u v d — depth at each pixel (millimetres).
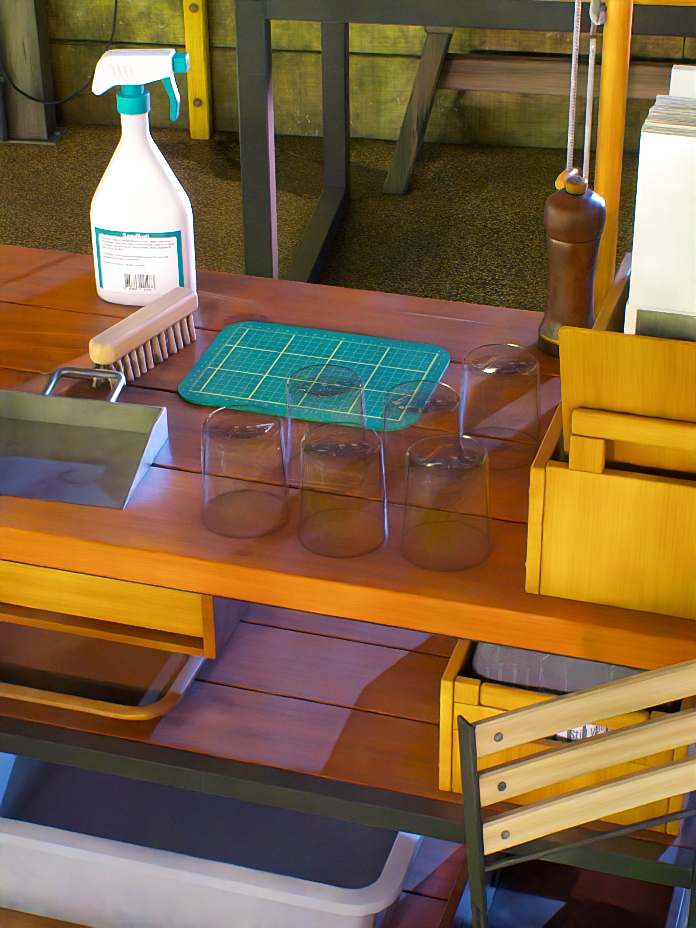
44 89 4457
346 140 4093
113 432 1833
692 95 1789
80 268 2149
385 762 1827
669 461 1542
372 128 4497
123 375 1910
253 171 3296
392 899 1933
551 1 3074
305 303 2070
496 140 4464
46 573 1803
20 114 4488
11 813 2229
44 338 2005
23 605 1831
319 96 4477
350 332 2011
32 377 1933
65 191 4270
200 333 2012
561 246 1900
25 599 1826
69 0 4457
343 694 1916
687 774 1389
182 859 1972
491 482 1756
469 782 1320
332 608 1636
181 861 1970
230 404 1876
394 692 1918
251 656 1971
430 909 2121
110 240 2030
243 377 1922
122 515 1714
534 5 3080
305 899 1927
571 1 3067
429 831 1770
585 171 2813
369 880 2154
